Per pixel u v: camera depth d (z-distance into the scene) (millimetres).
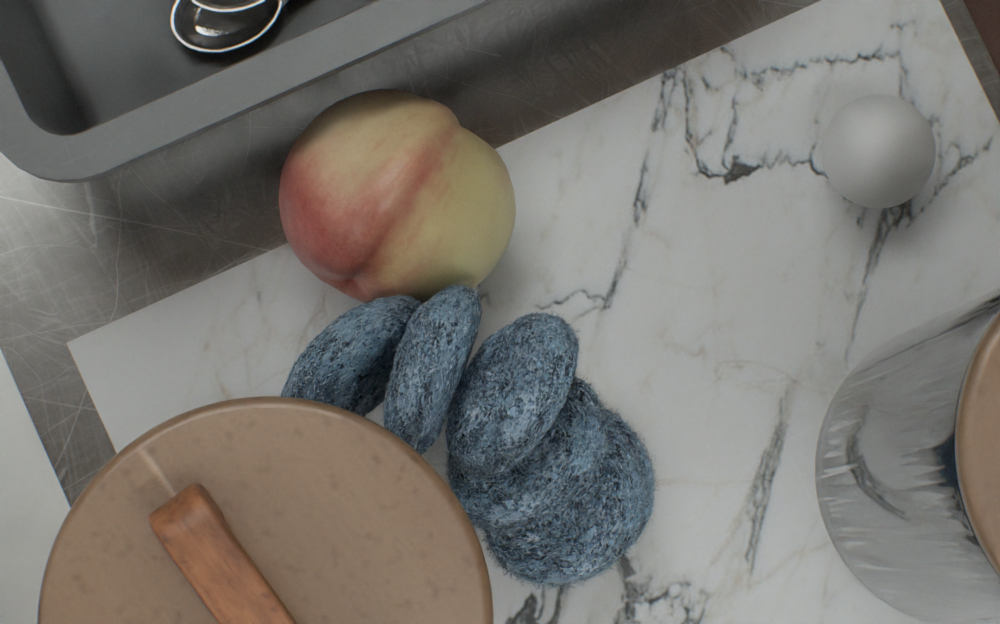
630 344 922
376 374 863
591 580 873
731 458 918
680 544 915
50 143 825
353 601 640
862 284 925
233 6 917
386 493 643
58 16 925
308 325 920
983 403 648
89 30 925
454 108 930
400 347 827
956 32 936
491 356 834
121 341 918
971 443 647
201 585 616
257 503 642
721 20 935
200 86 827
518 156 928
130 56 924
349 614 640
